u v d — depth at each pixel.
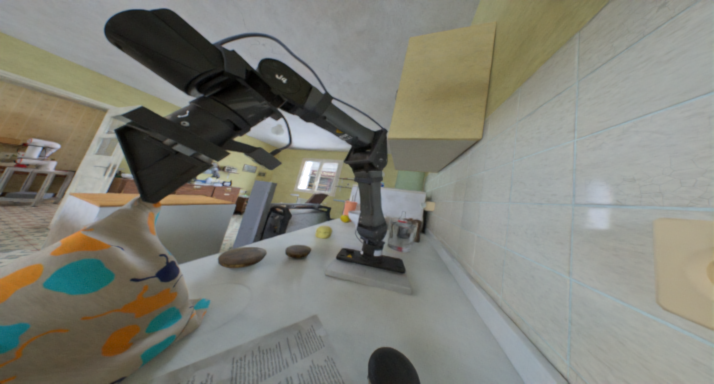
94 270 0.140
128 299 0.147
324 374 0.160
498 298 0.264
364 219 0.398
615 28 0.168
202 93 0.173
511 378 0.180
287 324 0.212
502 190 0.308
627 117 0.145
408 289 0.314
